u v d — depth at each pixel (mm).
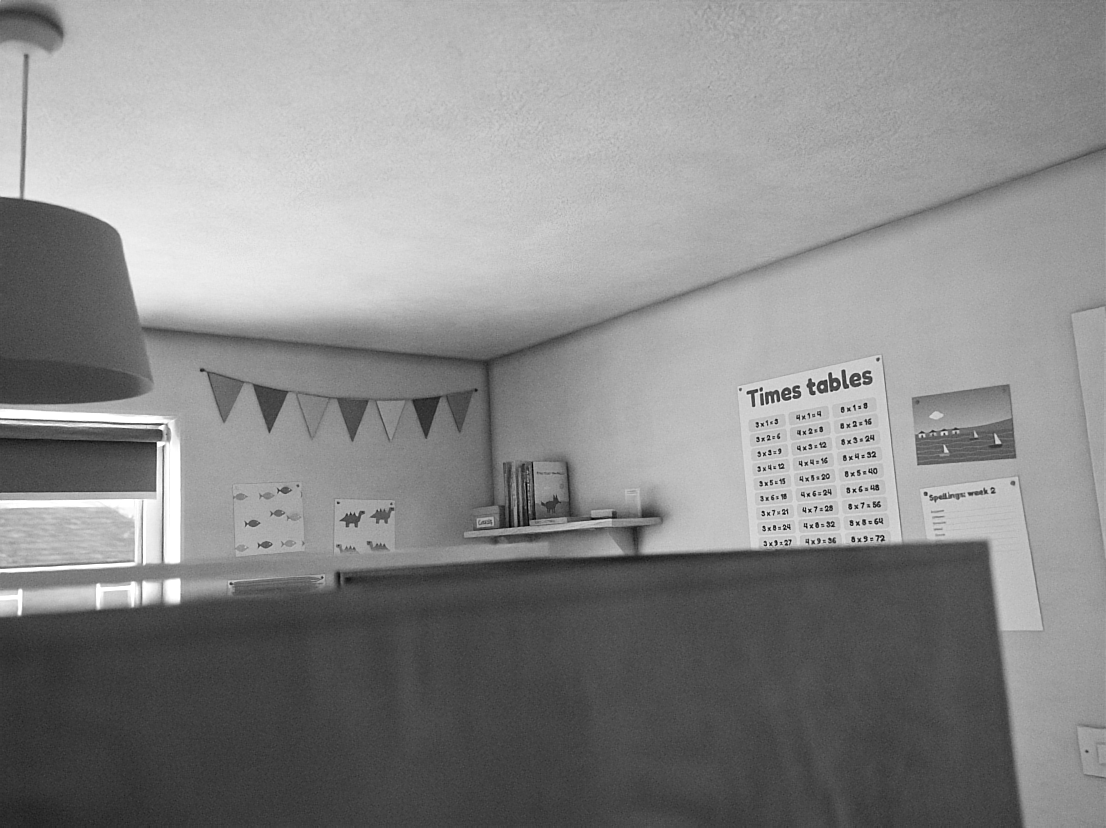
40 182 1586
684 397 2515
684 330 2527
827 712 476
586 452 2835
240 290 2275
